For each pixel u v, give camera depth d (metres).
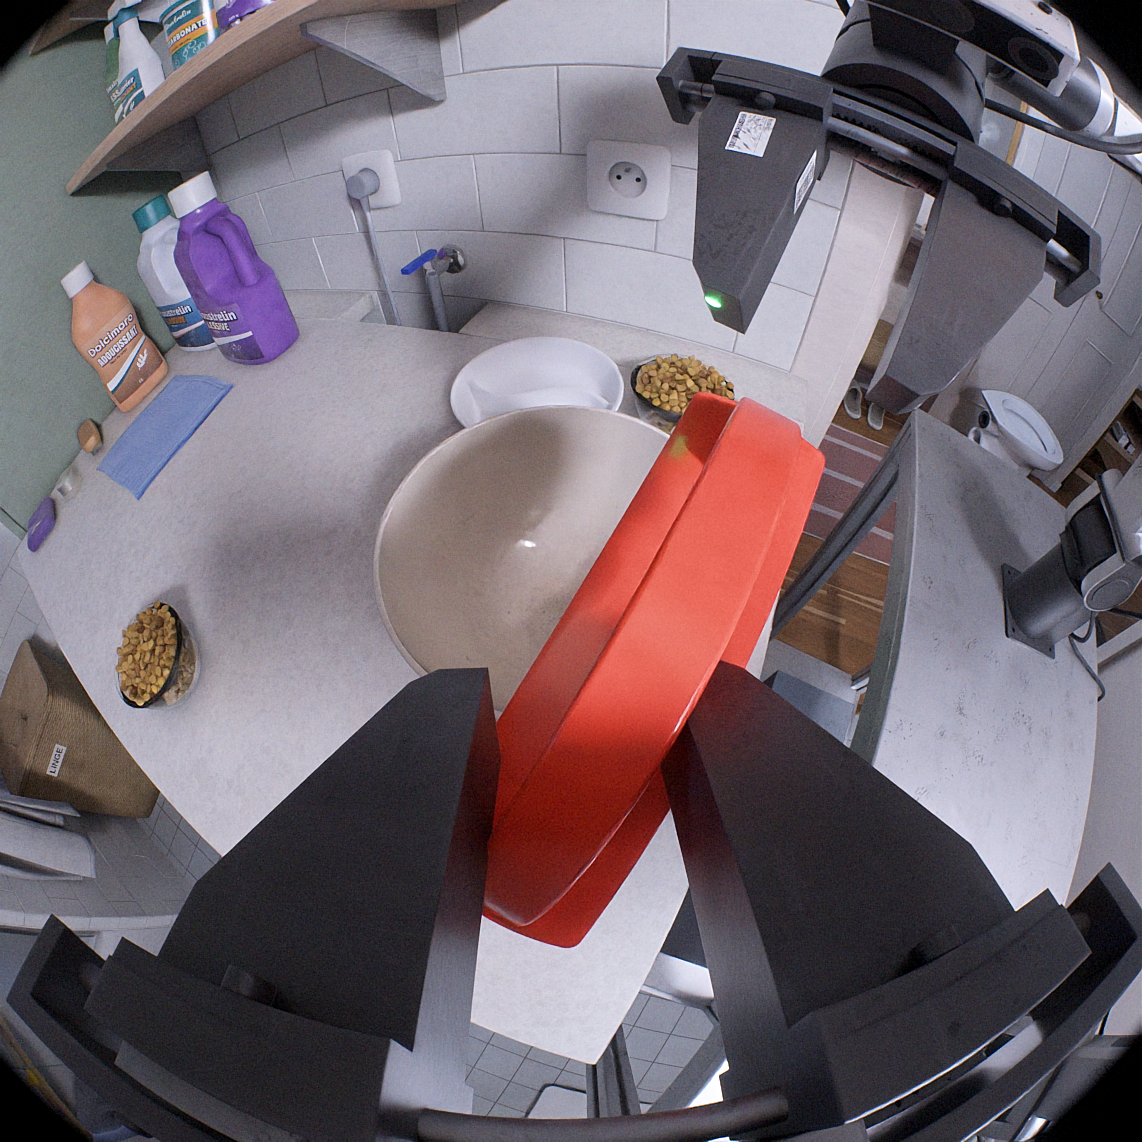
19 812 0.374
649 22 0.192
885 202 0.252
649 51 0.219
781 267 0.360
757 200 0.089
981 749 0.268
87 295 0.342
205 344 0.546
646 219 0.376
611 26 0.204
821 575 0.772
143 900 0.630
